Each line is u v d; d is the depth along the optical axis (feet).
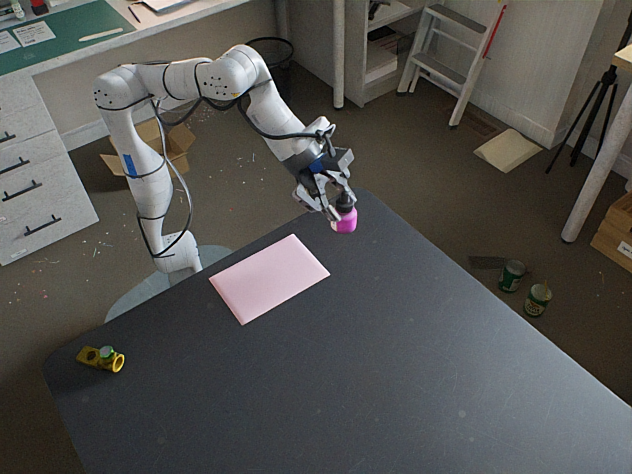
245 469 2.828
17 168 6.075
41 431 5.465
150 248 4.238
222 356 3.275
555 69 7.565
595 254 6.862
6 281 6.755
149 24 6.037
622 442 2.884
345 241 3.874
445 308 3.475
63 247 7.115
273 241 3.887
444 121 8.778
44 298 6.569
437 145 8.373
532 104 8.157
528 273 6.629
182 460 2.866
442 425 2.965
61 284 6.707
